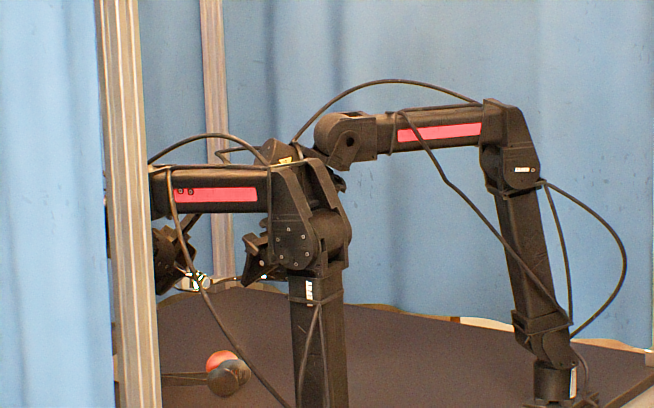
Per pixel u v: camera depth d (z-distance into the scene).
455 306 2.996
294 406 2.576
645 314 2.774
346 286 3.098
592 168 2.783
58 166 1.630
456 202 2.949
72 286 1.656
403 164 2.989
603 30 2.726
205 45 3.123
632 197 2.754
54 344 1.673
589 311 2.842
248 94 3.169
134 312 1.643
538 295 2.415
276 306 3.099
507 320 2.946
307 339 1.943
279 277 2.373
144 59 3.039
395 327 2.950
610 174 2.781
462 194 2.337
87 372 1.672
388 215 3.045
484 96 2.885
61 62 1.604
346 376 2.029
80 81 1.578
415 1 2.904
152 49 3.060
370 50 2.984
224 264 3.208
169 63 3.101
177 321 3.027
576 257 2.822
